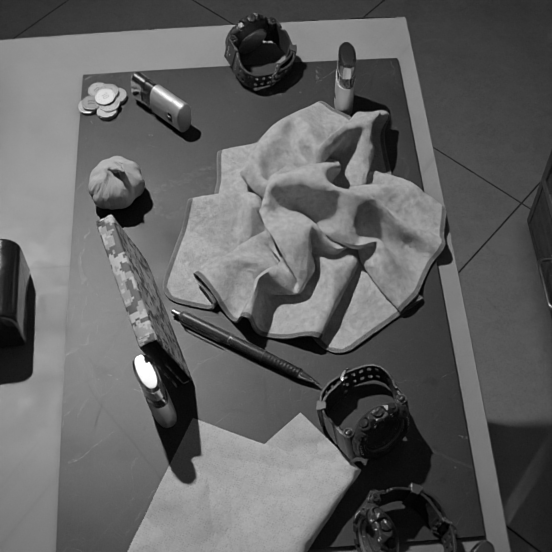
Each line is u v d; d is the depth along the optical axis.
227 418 0.781
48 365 0.813
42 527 0.737
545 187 1.840
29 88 0.986
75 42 1.021
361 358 0.809
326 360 0.809
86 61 1.005
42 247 0.878
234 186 0.895
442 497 0.743
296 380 0.799
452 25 2.310
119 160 0.874
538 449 1.722
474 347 1.836
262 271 0.845
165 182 0.912
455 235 1.976
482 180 2.053
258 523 0.723
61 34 2.309
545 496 1.674
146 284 0.790
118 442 0.771
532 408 1.766
